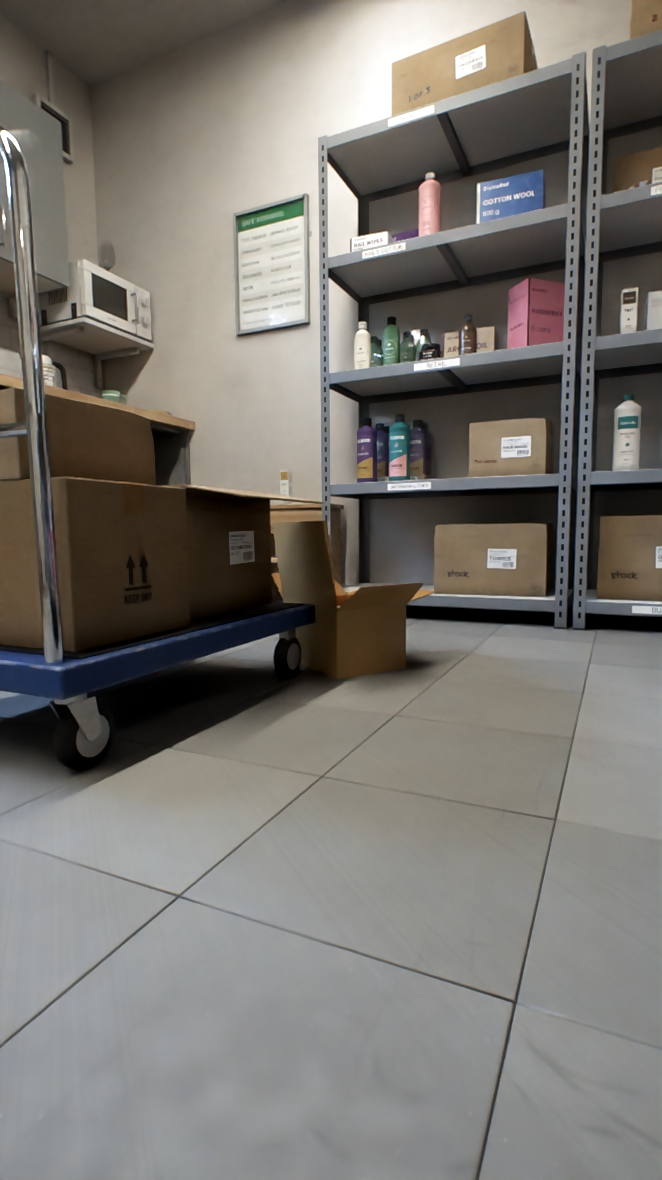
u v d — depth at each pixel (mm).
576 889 574
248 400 2997
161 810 745
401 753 928
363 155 2345
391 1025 418
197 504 1177
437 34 2445
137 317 3028
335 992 449
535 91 2011
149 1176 322
